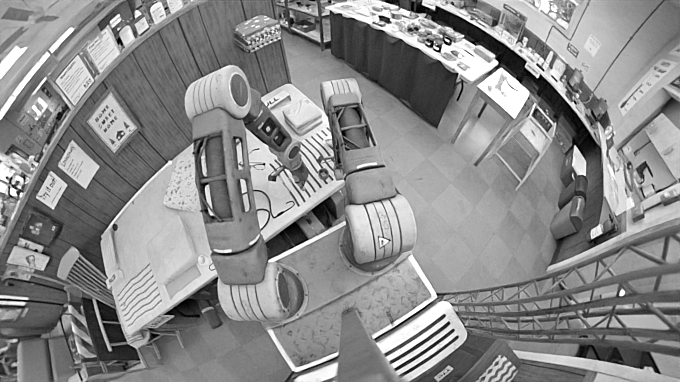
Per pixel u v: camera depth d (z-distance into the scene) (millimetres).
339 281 525
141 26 454
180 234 831
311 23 2806
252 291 328
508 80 1420
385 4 1981
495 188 1740
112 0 1524
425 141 1983
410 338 427
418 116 2126
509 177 1785
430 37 1449
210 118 304
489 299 1302
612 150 834
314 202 948
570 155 1637
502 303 266
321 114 1086
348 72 2470
